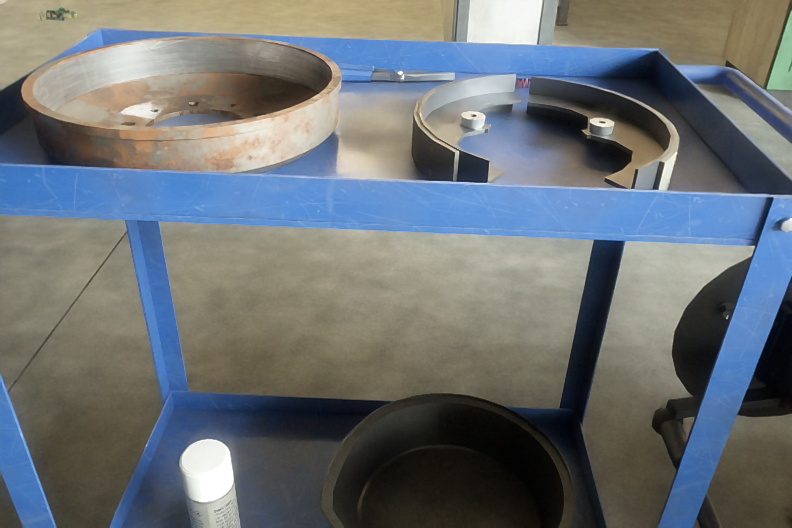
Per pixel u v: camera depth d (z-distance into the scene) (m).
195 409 1.244
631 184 0.579
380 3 4.756
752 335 0.595
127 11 4.363
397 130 0.728
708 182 0.640
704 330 0.940
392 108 0.785
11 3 4.462
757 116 3.031
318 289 1.814
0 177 0.546
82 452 1.328
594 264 1.059
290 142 0.617
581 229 0.551
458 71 0.906
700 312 0.924
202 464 0.884
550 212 0.544
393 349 1.614
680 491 0.702
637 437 1.400
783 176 0.567
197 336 1.636
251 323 1.684
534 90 0.767
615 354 1.621
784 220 0.533
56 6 4.426
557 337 1.669
